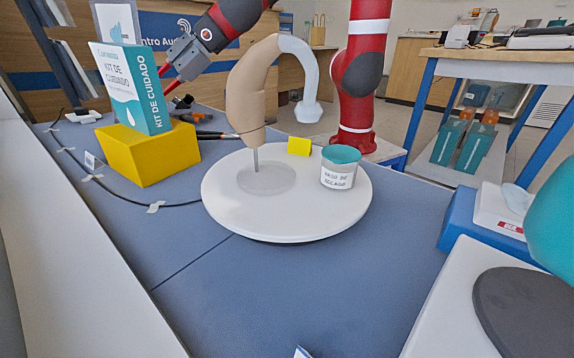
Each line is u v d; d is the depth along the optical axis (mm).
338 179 400
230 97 354
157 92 472
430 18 3208
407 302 302
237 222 343
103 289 286
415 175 1743
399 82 3307
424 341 175
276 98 2500
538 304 193
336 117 2876
